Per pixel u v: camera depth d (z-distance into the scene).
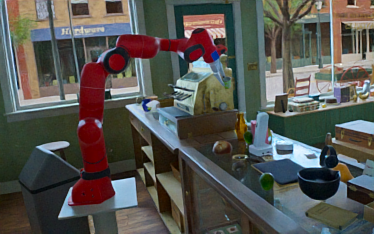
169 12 4.038
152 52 1.466
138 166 3.900
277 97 4.533
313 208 0.966
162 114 2.318
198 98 2.016
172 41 1.610
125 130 4.104
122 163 4.147
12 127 3.652
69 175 2.300
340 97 4.857
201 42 1.543
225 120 2.060
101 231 1.495
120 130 4.083
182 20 4.142
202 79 2.029
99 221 1.484
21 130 3.692
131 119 3.464
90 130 1.332
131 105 3.700
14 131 3.666
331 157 1.070
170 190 2.320
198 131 2.008
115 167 4.122
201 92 2.016
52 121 3.795
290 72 7.683
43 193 2.176
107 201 1.445
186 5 4.129
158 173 2.676
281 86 12.793
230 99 2.092
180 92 2.315
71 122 3.869
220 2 4.241
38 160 2.254
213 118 2.029
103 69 1.413
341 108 4.670
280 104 4.588
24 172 2.311
